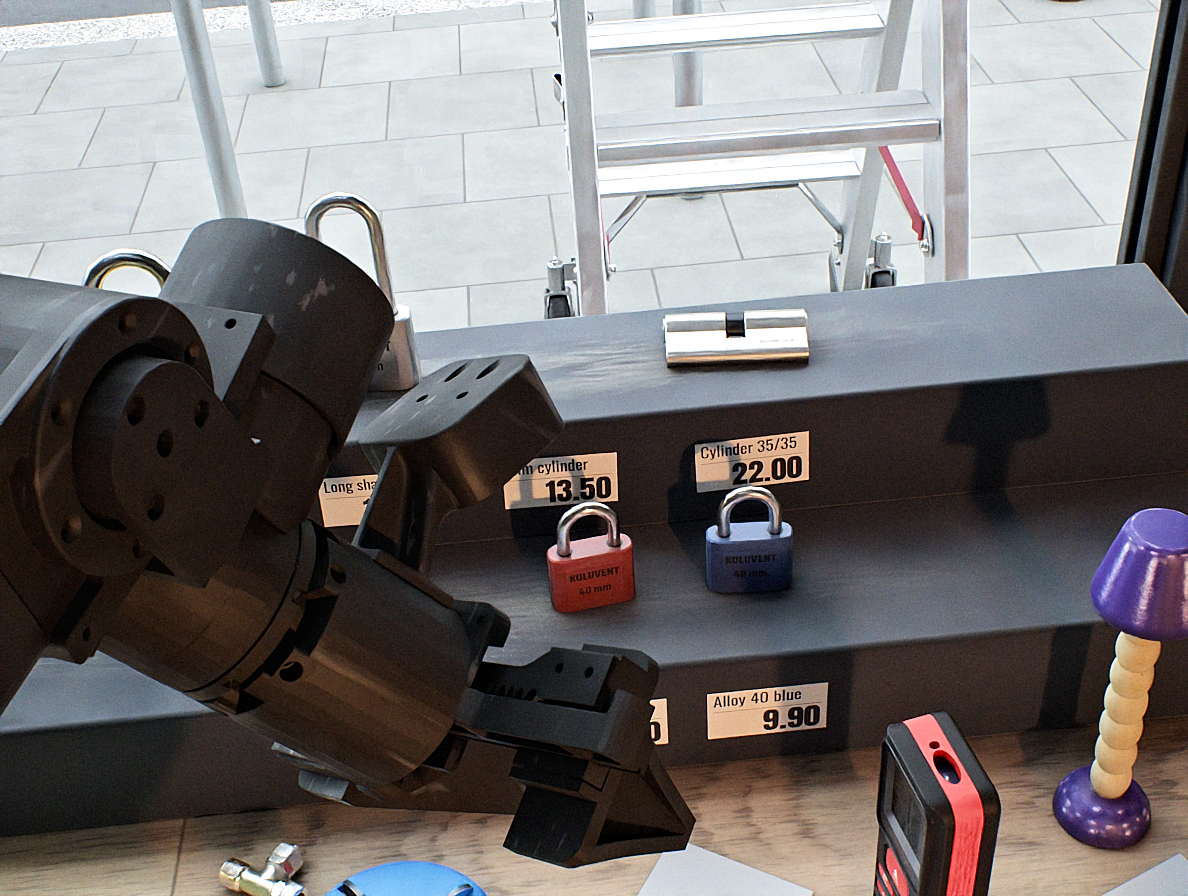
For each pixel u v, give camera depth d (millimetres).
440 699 403
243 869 661
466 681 410
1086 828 653
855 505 750
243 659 370
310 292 384
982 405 718
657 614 694
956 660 677
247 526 368
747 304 782
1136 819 651
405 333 718
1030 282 781
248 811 704
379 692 392
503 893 656
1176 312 748
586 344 760
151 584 351
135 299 303
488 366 447
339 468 711
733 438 718
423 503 422
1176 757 693
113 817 697
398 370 728
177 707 666
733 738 697
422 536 420
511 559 733
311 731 391
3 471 278
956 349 734
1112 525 724
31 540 295
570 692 395
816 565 715
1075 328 742
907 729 567
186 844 690
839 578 706
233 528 338
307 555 381
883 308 769
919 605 687
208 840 691
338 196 679
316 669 380
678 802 450
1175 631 575
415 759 405
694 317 743
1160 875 640
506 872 665
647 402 714
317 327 383
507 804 495
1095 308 756
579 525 743
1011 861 652
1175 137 772
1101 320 746
